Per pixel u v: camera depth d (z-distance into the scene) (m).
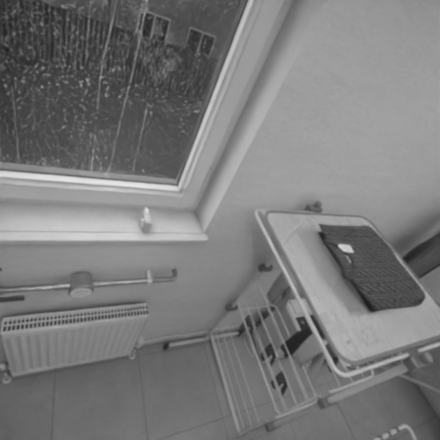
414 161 1.235
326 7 0.654
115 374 1.683
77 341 1.328
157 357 1.835
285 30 0.762
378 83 0.862
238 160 0.948
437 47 0.829
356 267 0.884
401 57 0.817
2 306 1.119
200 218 1.193
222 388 1.853
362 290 0.821
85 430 1.464
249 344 2.140
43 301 1.177
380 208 1.462
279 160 0.981
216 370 1.918
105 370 1.677
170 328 1.805
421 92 0.943
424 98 0.968
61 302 1.223
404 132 1.070
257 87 0.867
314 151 1.000
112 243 1.039
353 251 0.938
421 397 2.395
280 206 1.183
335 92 0.839
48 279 1.081
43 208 0.955
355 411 2.087
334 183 1.177
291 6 0.744
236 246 1.311
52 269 1.046
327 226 0.987
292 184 1.099
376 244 1.025
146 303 1.386
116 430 1.509
